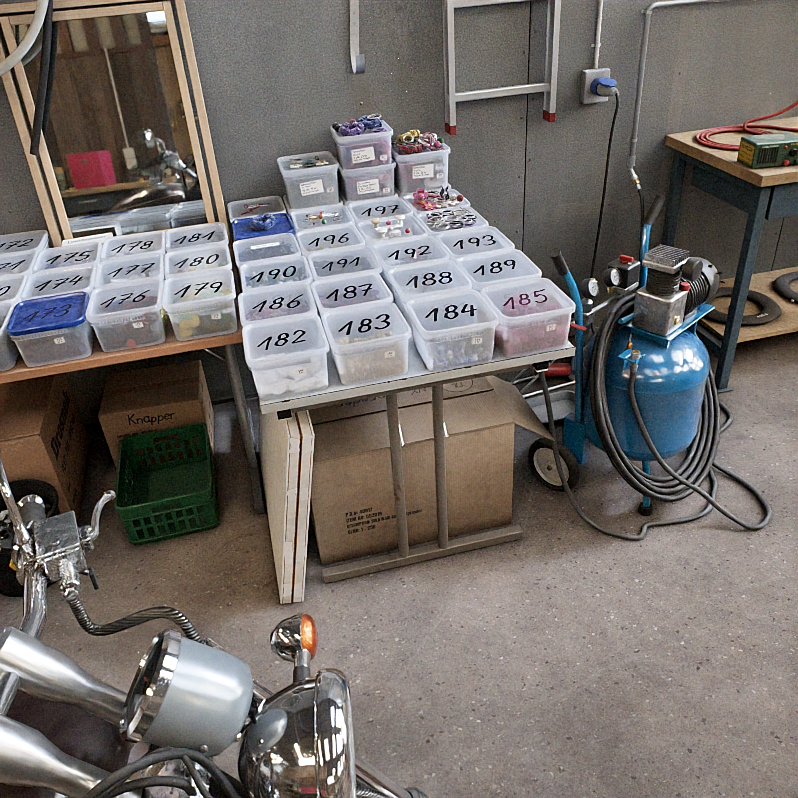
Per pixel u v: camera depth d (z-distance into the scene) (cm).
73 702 79.3
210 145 248.1
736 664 190.5
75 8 225.3
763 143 245.1
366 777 100.4
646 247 235.8
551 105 269.3
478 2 246.6
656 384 214.6
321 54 248.6
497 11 254.8
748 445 264.7
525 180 290.2
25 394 249.8
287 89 251.8
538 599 212.5
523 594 214.4
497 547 230.7
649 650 195.8
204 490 237.0
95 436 296.4
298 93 253.3
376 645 202.8
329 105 257.8
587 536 232.2
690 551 224.1
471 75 264.0
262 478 267.0
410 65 257.3
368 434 215.7
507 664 195.0
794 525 230.3
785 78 293.8
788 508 236.8
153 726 71.8
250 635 208.5
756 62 287.3
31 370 194.6
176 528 242.2
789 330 293.1
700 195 312.7
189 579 227.9
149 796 75.3
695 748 172.6
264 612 215.1
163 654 73.5
